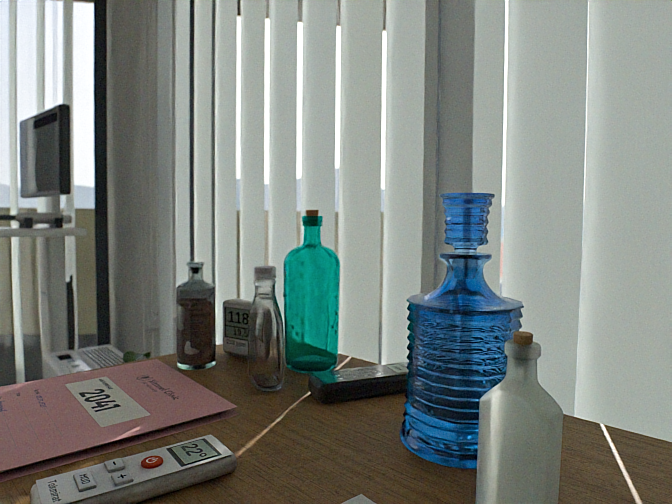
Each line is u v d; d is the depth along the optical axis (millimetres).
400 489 374
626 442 453
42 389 560
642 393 615
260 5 1153
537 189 709
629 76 617
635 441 455
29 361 3125
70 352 1381
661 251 595
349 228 981
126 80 2001
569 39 661
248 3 1200
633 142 616
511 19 732
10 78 1972
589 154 659
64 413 492
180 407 515
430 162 829
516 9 725
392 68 893
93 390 561
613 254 640
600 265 653
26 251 3845
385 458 425
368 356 947
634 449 439
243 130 1235
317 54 1028
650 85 598
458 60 793
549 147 691
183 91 1434
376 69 906
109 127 2148
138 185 1944
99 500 330
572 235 667
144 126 1888
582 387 676
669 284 589
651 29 594
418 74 843
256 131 1184
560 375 686
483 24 753
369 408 540
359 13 937
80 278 3953
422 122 840
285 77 1101
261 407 540
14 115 1943
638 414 620
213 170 1782
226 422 498
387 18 899
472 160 778
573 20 655
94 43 2134
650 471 398
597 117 649
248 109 1212
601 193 649
